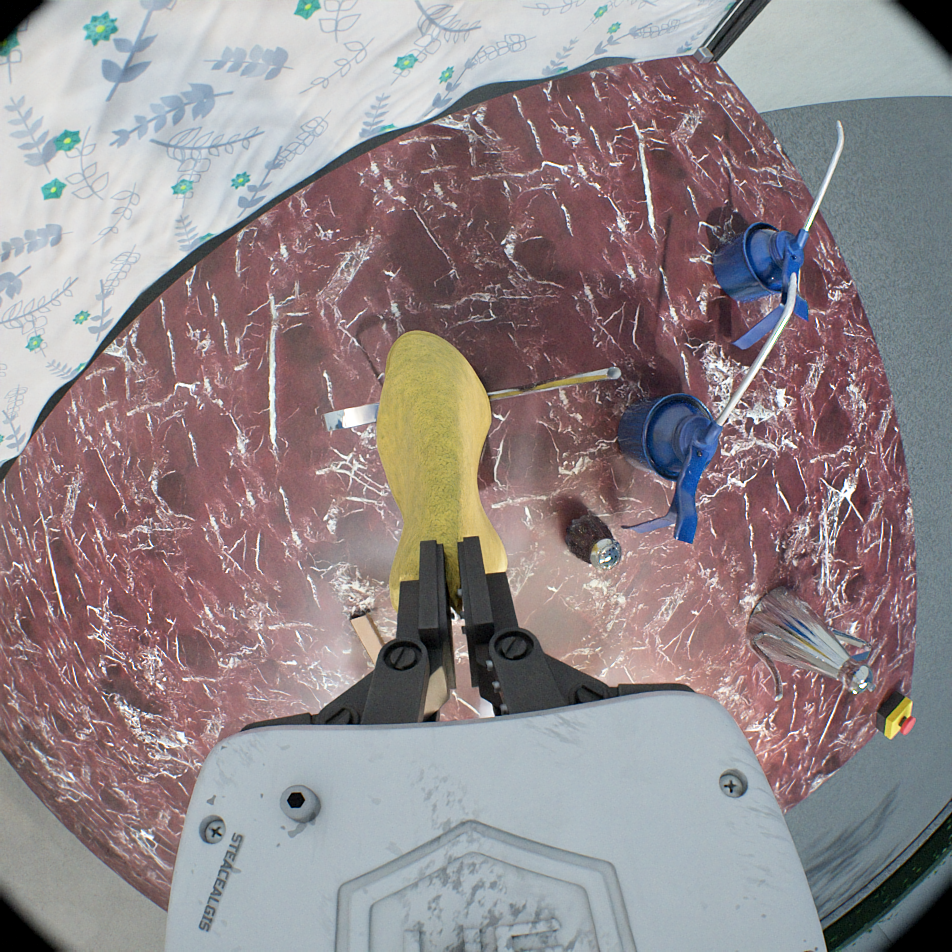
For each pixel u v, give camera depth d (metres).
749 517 0.428
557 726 0.062
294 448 0.391
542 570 0.420
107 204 0.215
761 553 0.436
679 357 0.400
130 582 0.398
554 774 0.054
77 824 0.462
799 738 0.496
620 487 0.414
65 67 0.086
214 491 0.391
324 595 0.412
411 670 0.091
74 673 0.410
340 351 0.381
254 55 0.173
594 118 0.358
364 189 0.360
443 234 0.372
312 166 0.341
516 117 0.355
